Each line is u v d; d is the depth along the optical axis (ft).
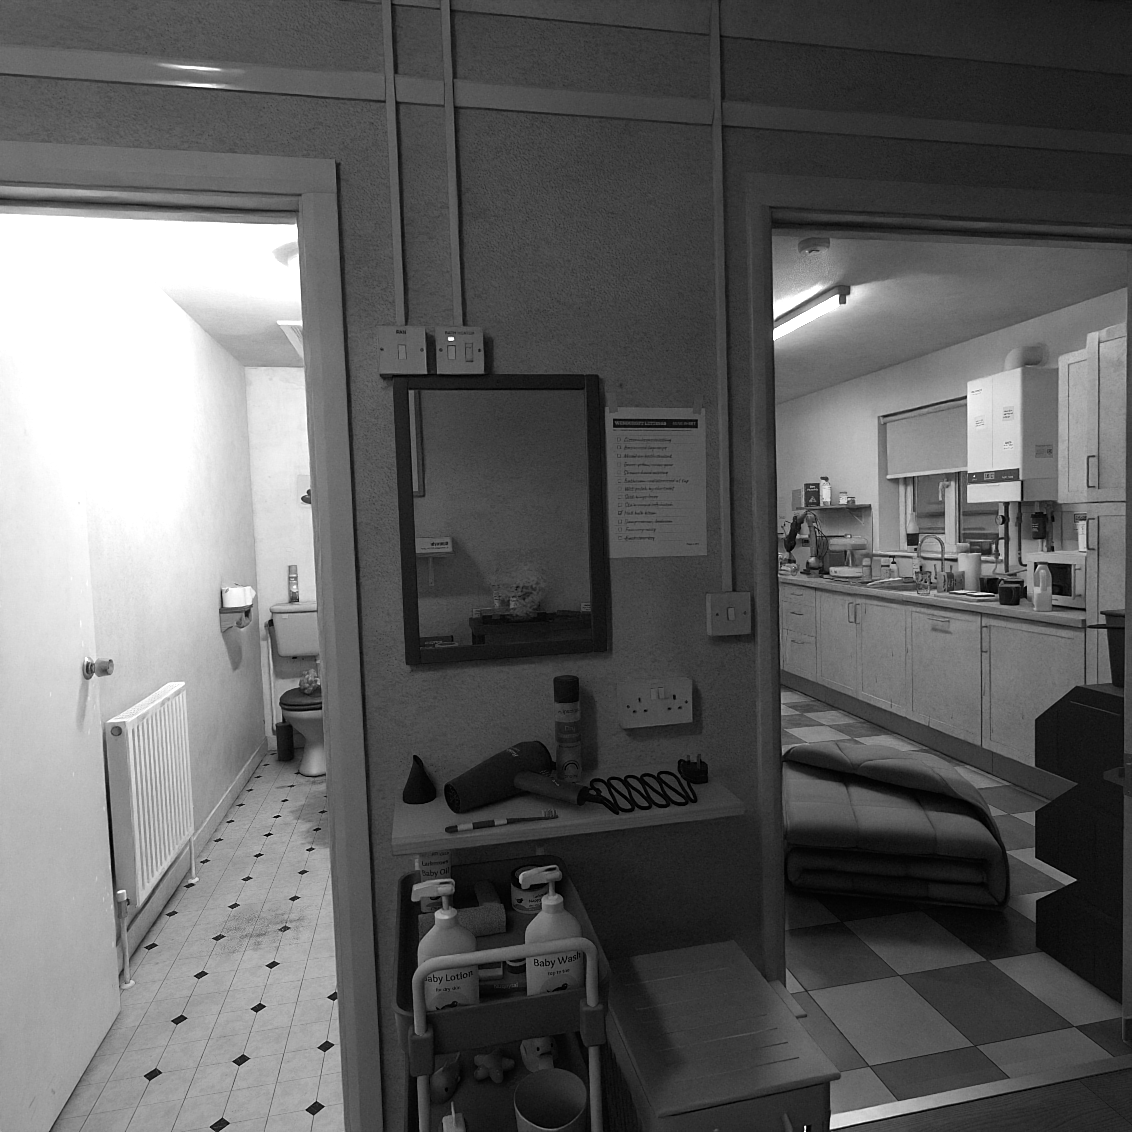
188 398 11.150
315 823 11.492
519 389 4.575
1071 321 12.587
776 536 5.002
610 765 4.852
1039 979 7.104
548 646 4.661
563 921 3.388
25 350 5.838
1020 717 11.656
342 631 4.434
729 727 5.001
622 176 4.686
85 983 6.366
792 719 16.371
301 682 13.720
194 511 11.195
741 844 5.058
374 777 4.562
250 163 4.217
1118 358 9.779
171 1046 6.593
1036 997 6.846
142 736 7.992
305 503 15.302
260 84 4.224
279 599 15.364
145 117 4.150
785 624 19.022
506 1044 4.604
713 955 4.745
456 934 3.297
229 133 4.236
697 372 4.841
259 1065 6.321
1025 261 10.213
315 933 8.359
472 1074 4.379
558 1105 3.815
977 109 5.144
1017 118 5.207
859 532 18.847
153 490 9.482
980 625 12.392
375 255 4.421
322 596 4.453
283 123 4.289
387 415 4.477
